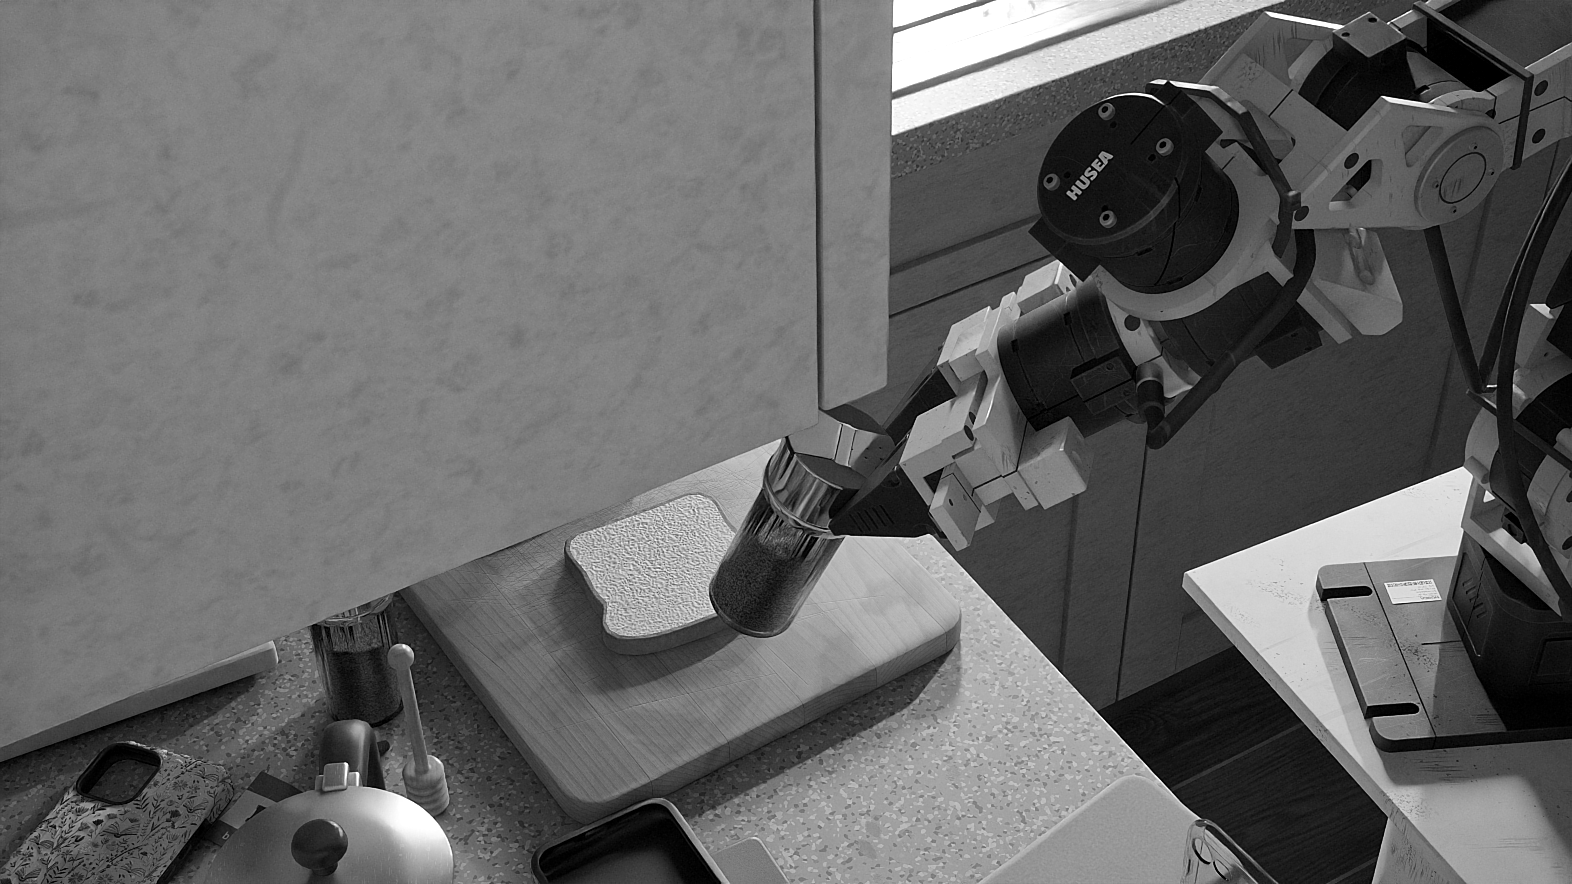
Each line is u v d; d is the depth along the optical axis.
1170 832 1.078
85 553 0.427
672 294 0.467
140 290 0.399
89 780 1.124
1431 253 1.005
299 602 0.462
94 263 0.391
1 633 0.427
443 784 1.105
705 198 0.456
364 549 0.463
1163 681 2.349
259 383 0.425
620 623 1.165
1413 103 0.825
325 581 0.463
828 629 1.176
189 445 0.425
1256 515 2.151
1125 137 0.819
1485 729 1.141
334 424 0.440
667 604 1.175
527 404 0.463
